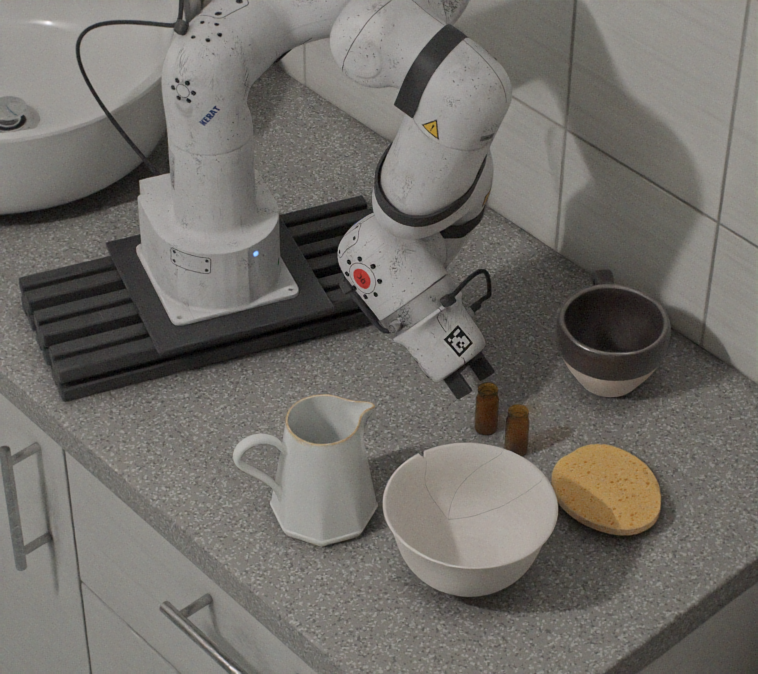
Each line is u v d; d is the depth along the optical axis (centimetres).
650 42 202.1
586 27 208.0
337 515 193.3
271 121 243.8
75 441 206.5
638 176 212.0
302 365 213.3
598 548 195.3
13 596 243.2
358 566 193.5
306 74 248.4
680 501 199.7
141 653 221.9
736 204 203.0
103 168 225.8
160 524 200.1
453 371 201.7
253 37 199.8
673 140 205.8
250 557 194.2
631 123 209.3
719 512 198.7
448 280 202.5
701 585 192.0
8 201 223.9
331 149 239.9
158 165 237.5
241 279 209.7
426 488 193.3
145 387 210.8
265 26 201.2
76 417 207.6
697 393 210.6
